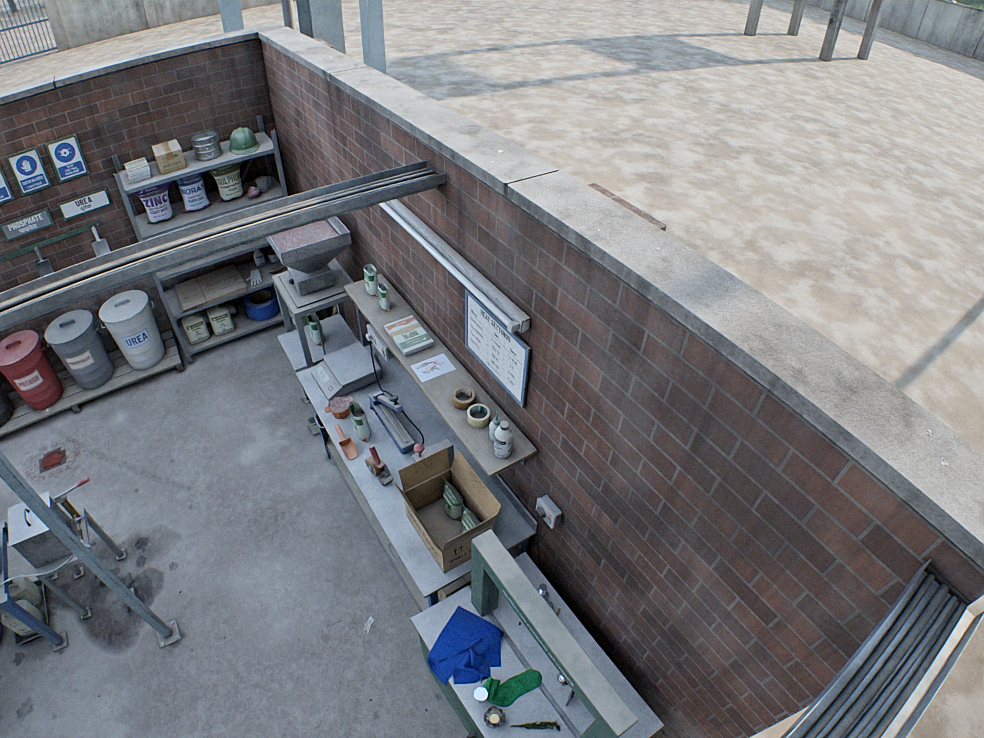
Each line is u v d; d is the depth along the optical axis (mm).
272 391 4386
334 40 4492
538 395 2114
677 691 1998
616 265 1447
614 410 1721
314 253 3099
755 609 1449
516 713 2027
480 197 1943
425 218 2406
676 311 1320
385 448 2960
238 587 3160
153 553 3277
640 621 2060
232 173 4038
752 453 1281
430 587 2390
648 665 2133
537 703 2058
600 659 2192
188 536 3392
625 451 1749
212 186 4258
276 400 4316
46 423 4020
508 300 2016
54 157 3388
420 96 2421
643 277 1378
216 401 4286
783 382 1116
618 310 1531
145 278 4361
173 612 2999
